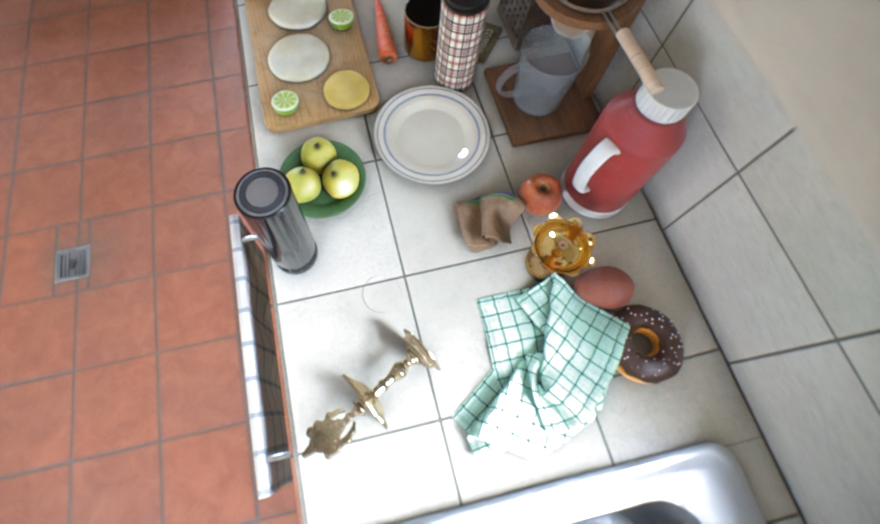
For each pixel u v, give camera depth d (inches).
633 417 27.02
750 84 22.76
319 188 31.88
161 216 71.20
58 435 59.15
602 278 28.17
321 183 33.36
